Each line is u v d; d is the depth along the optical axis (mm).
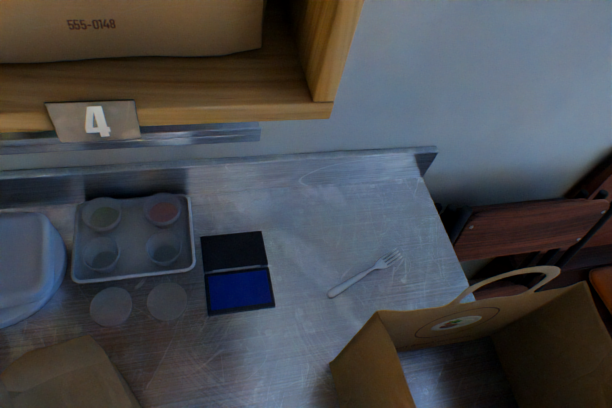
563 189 1174
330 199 861
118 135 278
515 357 678
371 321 503
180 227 770
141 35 271
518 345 671
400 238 835
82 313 663
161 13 262
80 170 708
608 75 797
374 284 771
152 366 637
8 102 253
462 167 968
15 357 613
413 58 667
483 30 647
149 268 718
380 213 861
